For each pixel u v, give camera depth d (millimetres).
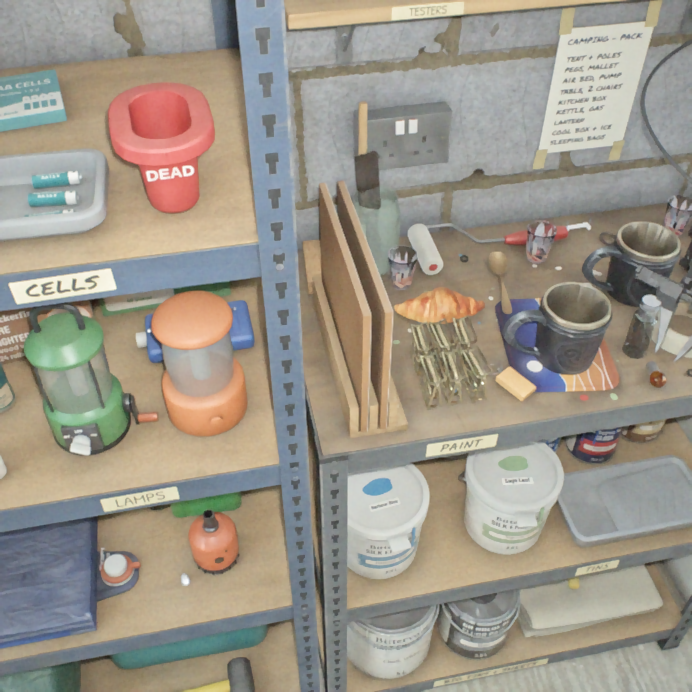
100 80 1035
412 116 1206
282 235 790
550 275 1320
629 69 1265
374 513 1313
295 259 814
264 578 1349
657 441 1621
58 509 1017
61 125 954
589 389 1136
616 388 1142
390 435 1081
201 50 1107
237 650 1693
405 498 1334
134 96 817
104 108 983
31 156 849
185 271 799
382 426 1068
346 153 1268
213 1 1058
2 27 1033
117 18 1055
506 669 1689
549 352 1136
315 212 1334
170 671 1661
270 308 853
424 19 1142
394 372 1164
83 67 1061
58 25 1046
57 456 1055
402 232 1401
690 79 1305
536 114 1291
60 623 1248
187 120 829
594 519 1487
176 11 1064
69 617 1253
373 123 1200
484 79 1228
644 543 1454
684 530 1473
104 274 781
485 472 1372
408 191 1344
